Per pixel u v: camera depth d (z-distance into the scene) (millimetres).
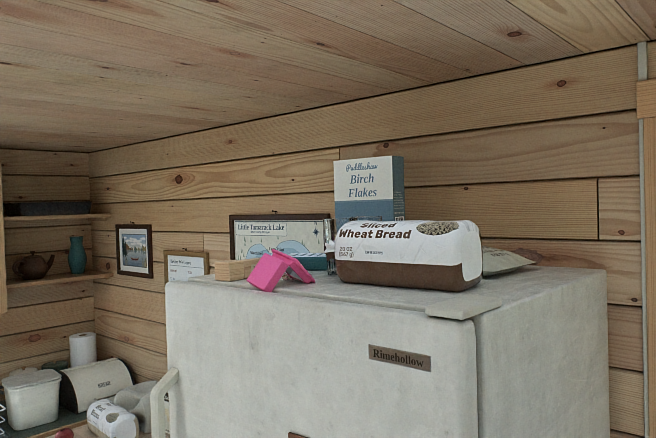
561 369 993
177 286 1199
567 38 1161
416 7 949
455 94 1519
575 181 1311
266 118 2061
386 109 1680
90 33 1035
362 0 909
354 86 1571
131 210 2785
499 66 1387
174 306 1206
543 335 932
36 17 942
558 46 1220
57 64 1245
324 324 898
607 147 1260
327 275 1241
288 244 1989
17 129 2182
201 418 1150
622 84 1234
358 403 854
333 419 891
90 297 3104
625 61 1228
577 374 1056
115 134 2408
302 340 934
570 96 1311
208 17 968
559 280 1061
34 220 2888
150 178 2647
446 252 948
